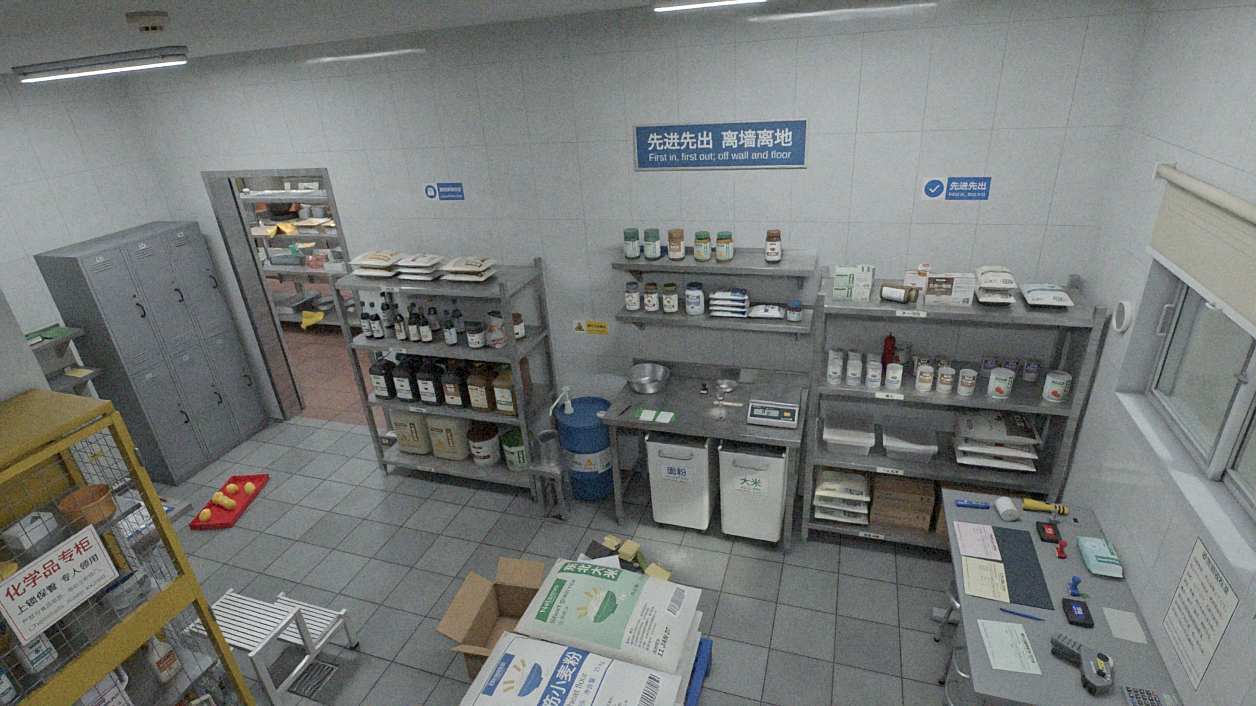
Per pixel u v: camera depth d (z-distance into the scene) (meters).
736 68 3.233
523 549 3.922
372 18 2.543
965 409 3.579
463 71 3.725
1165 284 2.434
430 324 4.320
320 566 3.917
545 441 4.063
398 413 4.601
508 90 3.683
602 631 2.638
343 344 7.117
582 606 2.746
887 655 3.058
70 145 4.355
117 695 2.167
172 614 2.327
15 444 1.872
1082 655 2.101
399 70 3.858
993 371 3.107
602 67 3.452
